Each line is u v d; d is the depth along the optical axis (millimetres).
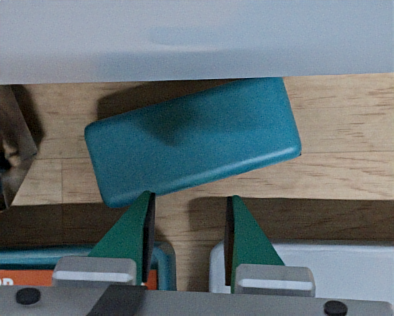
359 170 373
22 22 145
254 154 349
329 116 375
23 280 376
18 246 380
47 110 387
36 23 146
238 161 350
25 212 387
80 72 204
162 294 194
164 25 149
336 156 374
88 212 384
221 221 378
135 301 174
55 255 351
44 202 386
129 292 185
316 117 375
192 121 352
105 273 203
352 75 374
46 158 387
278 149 349
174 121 353
